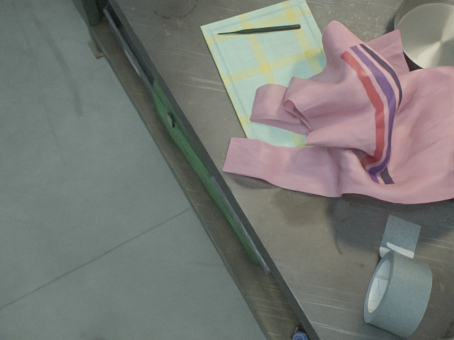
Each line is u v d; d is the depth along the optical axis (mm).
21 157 1650
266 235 675
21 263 1539
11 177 1626
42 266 1538
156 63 755
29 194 1610
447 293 661
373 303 637
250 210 685
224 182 702
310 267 663
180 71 752
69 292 1516
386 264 634
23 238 1564
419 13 789
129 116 1716
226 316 1512
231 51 764
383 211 694
